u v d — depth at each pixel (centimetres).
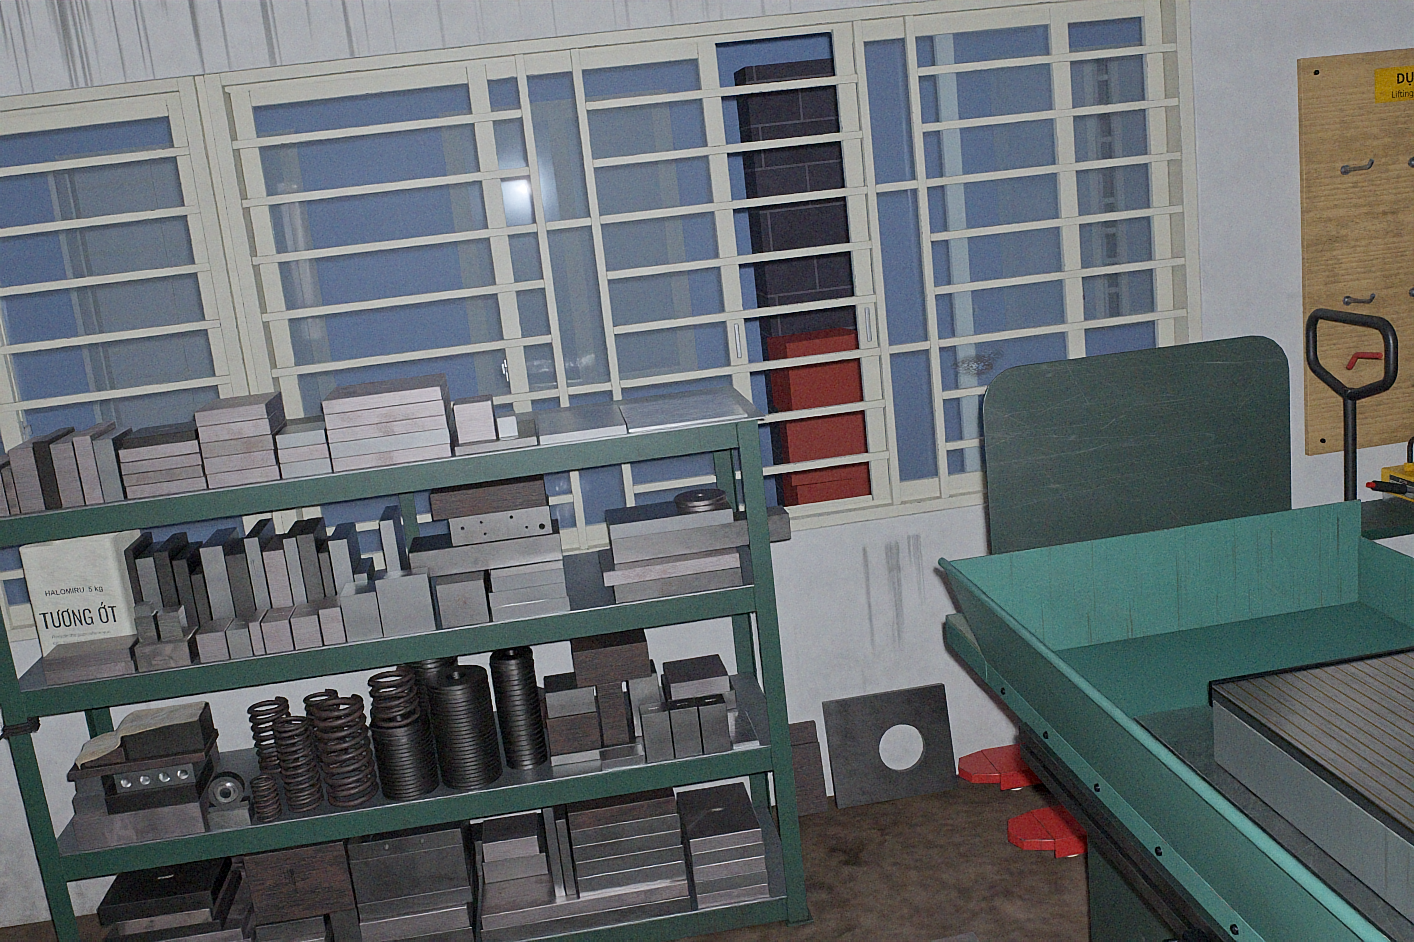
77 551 285.9
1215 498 207.7
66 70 309.1
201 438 272.7
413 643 286.2
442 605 286.6
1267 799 151.6
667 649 357.1
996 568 205.0
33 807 281.6
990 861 328.6
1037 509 204.0
